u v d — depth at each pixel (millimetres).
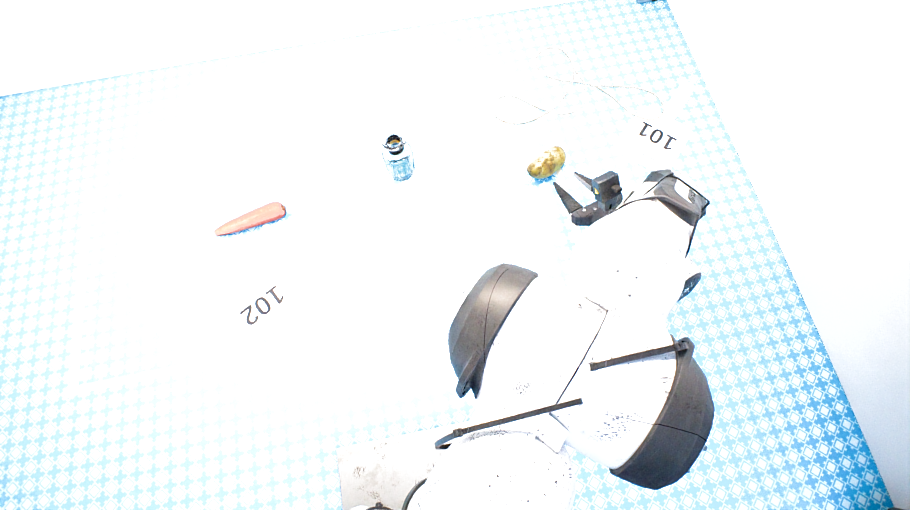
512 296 362
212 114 1118
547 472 318
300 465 852
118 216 1028
